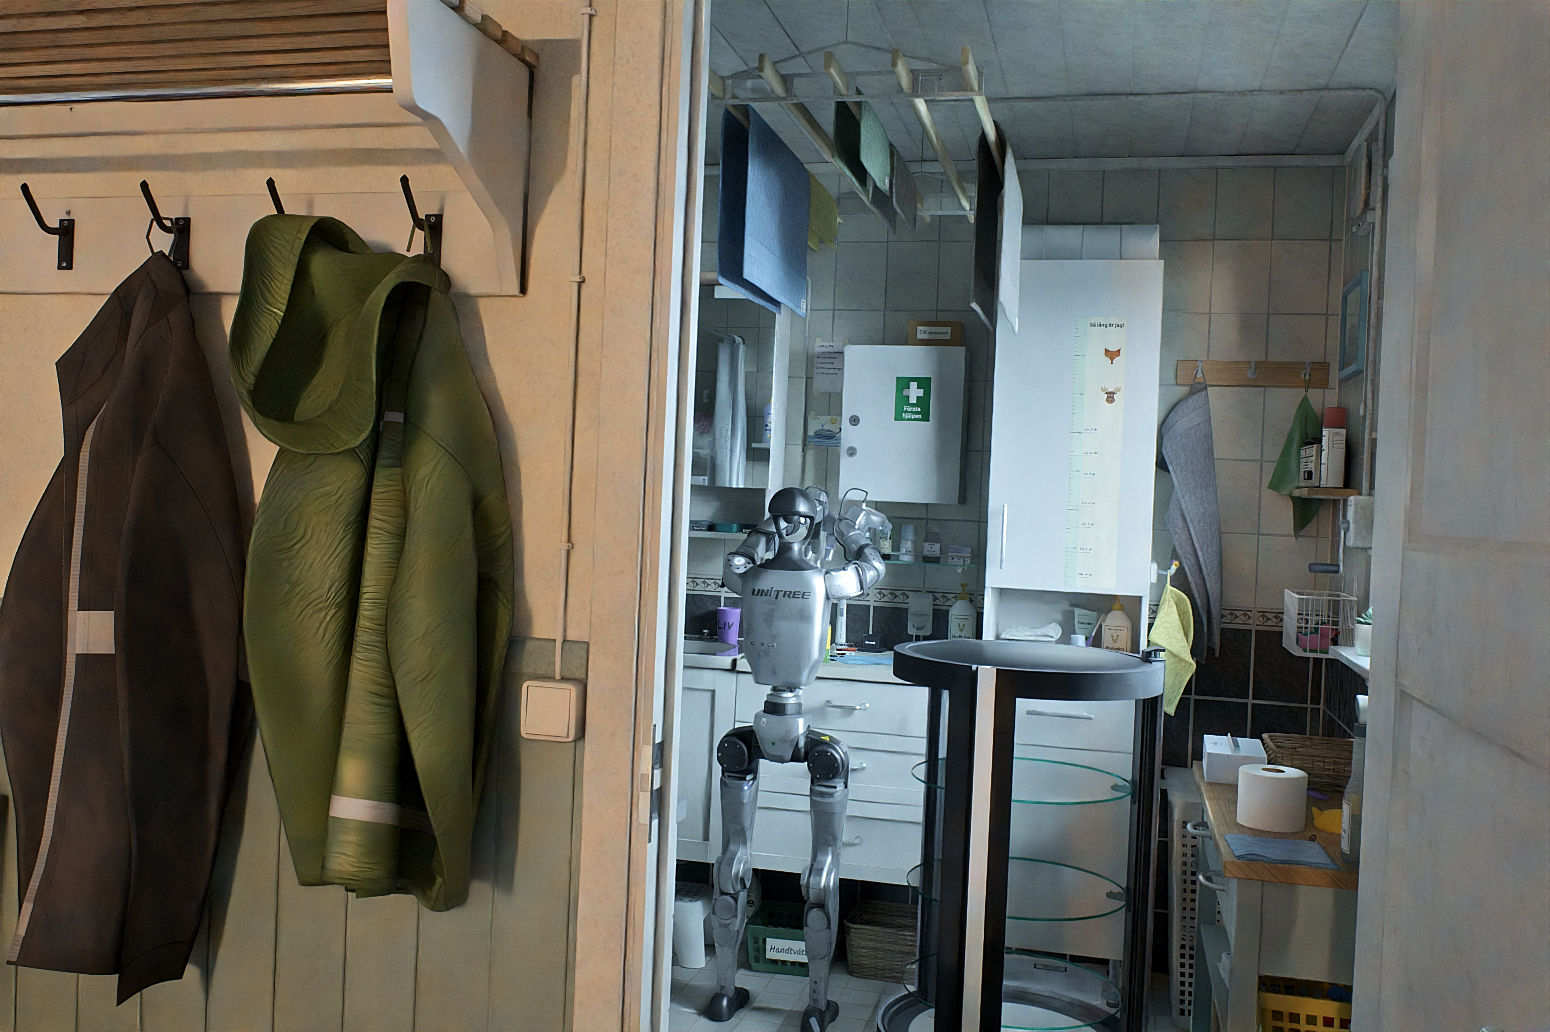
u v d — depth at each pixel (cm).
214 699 160.9
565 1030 155.8
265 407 145.4
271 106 162.9
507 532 153.8
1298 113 334.3
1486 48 105.0
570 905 155.7
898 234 399.8
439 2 134.3
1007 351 357.3
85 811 150.2
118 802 151.7
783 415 404.3
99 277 169.0
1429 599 112.8
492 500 152.6
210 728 160.9
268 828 165.0
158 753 155.0
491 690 152.0
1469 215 107.8
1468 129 109.0
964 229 394.9
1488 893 95.5
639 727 152.9
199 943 167.5
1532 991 85.9
